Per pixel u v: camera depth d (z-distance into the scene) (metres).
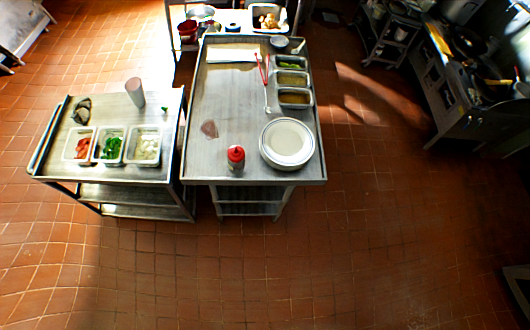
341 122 2.373
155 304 1.505
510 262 2.008
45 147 0.974
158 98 1.206
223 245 1.781
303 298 1.697
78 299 1.405
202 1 1.692
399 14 2.082
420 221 2.070
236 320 1.562
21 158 1.747
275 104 1.294
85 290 1.436
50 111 1.976
